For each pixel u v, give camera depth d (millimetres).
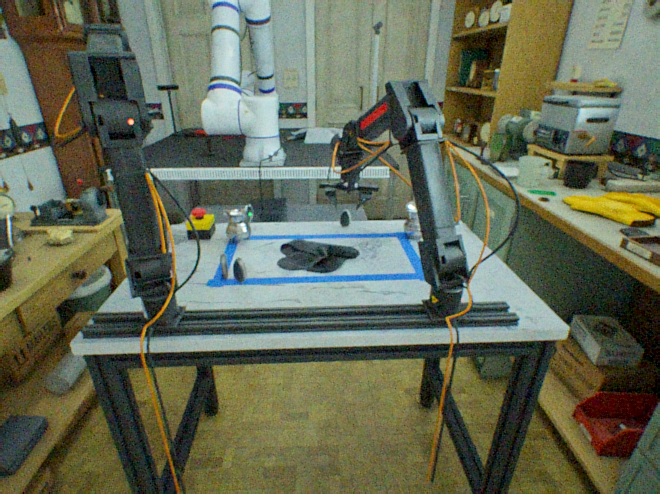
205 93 3068
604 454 1182
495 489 944
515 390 819
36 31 1730
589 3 1763
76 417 1463
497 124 2104
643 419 1293
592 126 1373
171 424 1469
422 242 715
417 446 1380
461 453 1129
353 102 3038
